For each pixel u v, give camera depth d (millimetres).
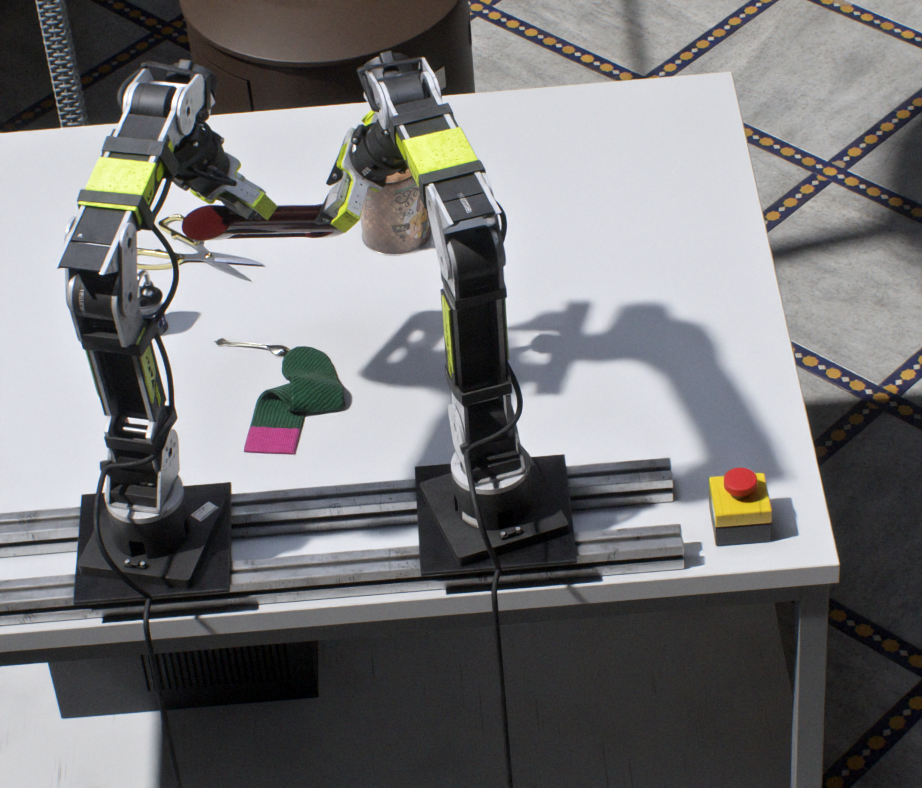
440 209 2973
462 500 3225
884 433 4532
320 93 4152
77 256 2958
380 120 3174
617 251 3713
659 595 3263
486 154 3898
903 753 4014
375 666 3904
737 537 3268
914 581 4273
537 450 3426
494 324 3126
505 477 3201
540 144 3907
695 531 3300
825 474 4468
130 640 3269
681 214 3764
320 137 3956
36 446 3496
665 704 3812
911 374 4637
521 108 3976
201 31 4187
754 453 3395
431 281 3692
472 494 3129
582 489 3317
